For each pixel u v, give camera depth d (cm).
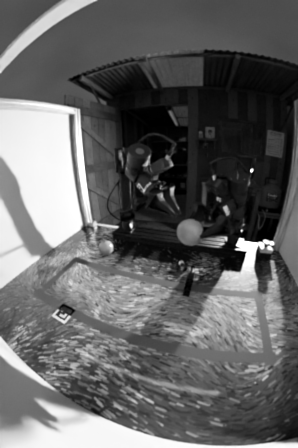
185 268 64.5
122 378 27.0
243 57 95.5
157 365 30.7
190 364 30.4
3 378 7.3
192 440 12.1
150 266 68.9
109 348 34.7
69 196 89.9
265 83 133.6
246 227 211.3
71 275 61.9
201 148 221.1
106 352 33.5
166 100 202.2
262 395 18.3
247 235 203.8
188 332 39.6
